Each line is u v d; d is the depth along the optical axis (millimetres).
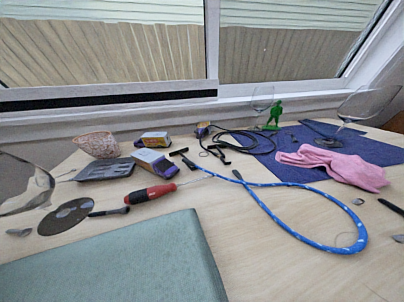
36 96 383
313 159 312
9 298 125
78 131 467
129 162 353
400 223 187
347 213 204
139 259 151
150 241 165
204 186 268
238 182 256
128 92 433
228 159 354
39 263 148
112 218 213
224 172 306
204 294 123
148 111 449
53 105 415
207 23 416
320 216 202
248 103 523
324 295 130
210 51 466
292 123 598
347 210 204
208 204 229
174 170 285
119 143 479
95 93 413
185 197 245
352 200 221
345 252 155
